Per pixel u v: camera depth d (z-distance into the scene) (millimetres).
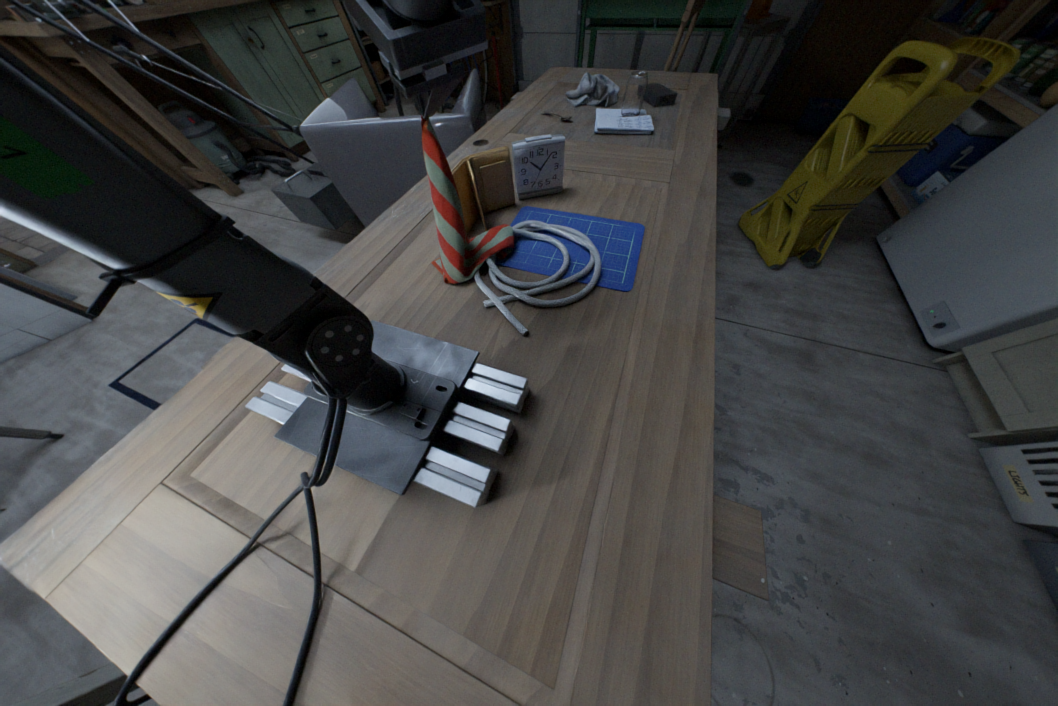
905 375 1074
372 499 273
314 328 163
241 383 341
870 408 1009
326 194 1443
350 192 1051
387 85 3417
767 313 1270
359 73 2663
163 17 1548
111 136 92
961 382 1030
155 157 1997
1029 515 785
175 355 1274
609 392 325
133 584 235
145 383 1196
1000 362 914
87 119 87
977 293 1013
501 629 218
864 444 942
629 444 282
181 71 1995
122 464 292
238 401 328
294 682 196
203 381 345
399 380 274
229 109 2184
